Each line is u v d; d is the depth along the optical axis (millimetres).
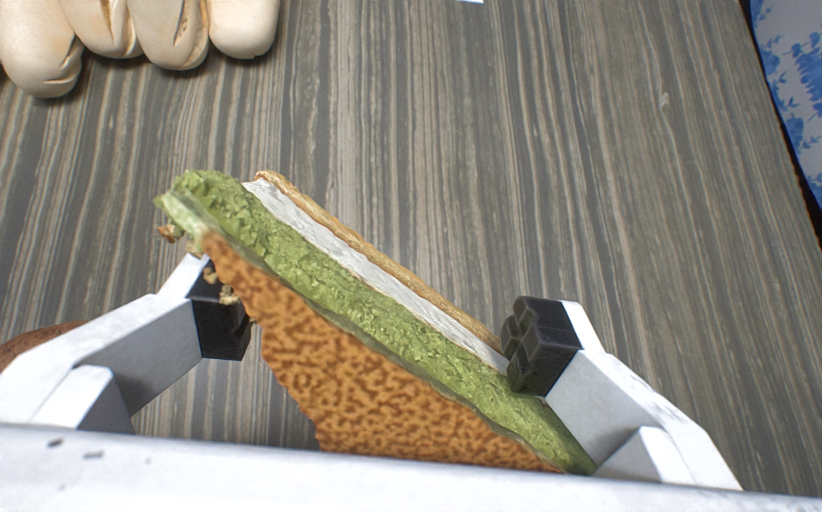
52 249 304
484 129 372
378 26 391
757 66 428
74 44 321
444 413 77
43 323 290
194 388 289
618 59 411
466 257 336
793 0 401
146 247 312
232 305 75
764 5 433
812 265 368
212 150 339
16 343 258
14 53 288
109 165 327
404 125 365
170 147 336
